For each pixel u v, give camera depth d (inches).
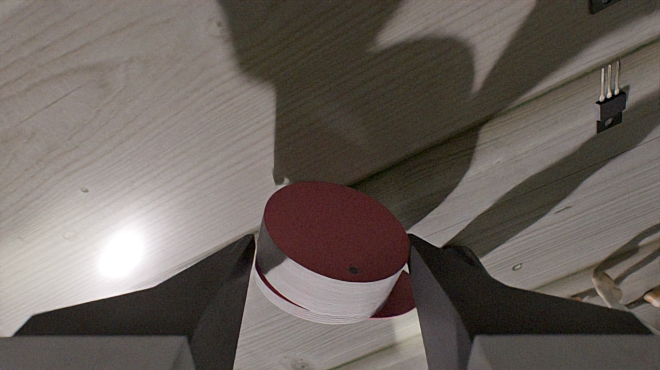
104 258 5.75
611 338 2.62
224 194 5.36
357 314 4.26
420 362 9.17
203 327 3.02
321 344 8.05
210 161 5.01
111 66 4.12
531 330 2.81
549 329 2.82
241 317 4.31
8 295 5.91
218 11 3.95
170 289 3.43
